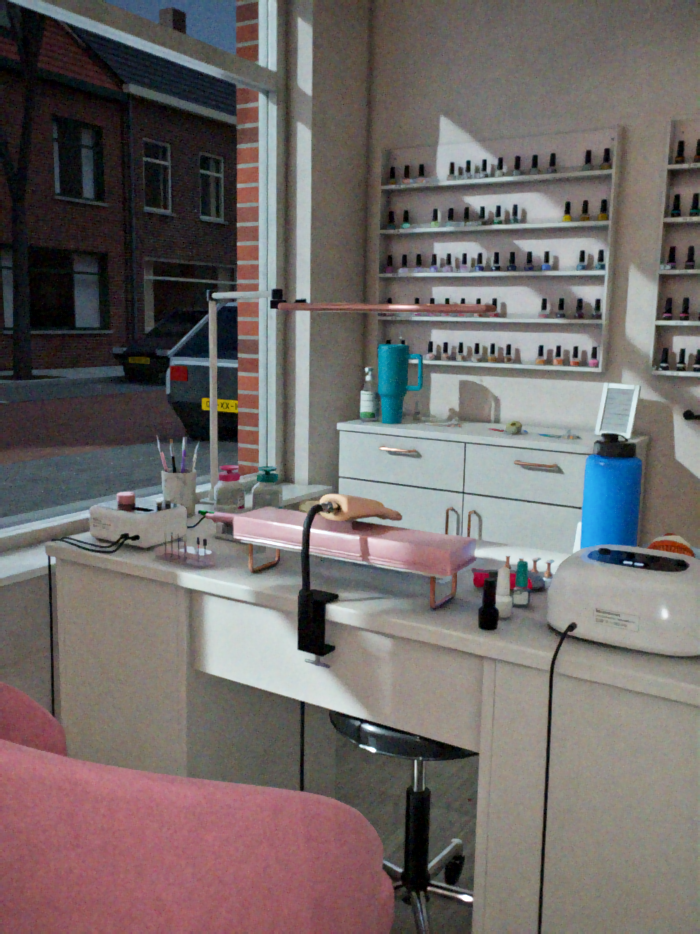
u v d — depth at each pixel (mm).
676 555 1246
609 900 1152
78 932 812
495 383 2948
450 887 1731
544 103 2740
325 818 867
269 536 1418
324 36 2794
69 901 806
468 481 2664
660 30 2540
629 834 1125
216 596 1468
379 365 2851
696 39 2494
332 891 894
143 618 1543
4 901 827
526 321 2799
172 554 1533
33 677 2085
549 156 2748
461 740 1256
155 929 811
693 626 1114
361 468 2859
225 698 1607
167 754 1556
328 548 1360
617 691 1108
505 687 1189
